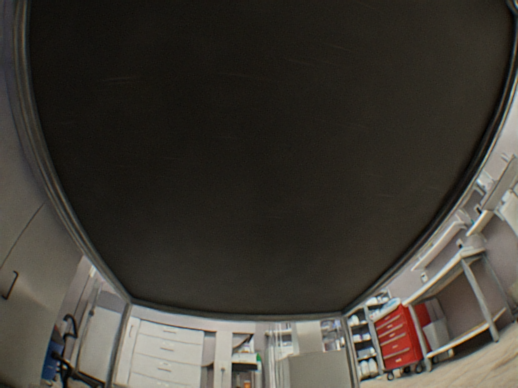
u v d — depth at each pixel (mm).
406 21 217
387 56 267
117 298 1401
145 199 464
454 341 885
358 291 854
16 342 207
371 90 311
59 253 562
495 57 193
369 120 349
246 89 318
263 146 386
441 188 458
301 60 287
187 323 1390
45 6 139
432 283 1338
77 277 1206
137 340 1184
